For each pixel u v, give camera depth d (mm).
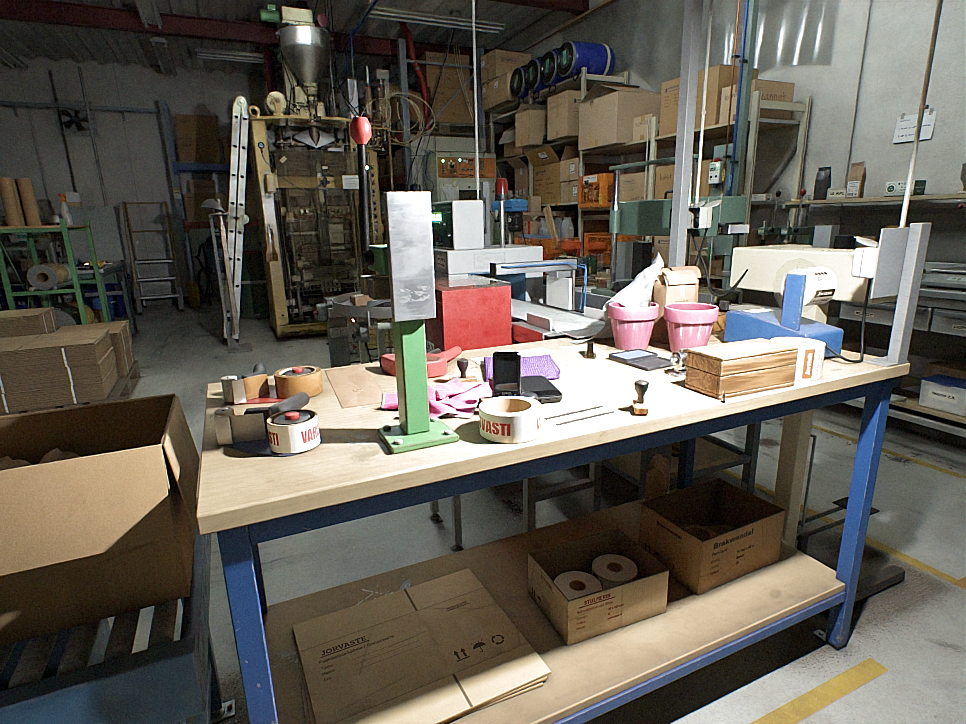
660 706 1423
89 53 7646
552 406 1120
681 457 2062
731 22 4306
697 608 1456
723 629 1381
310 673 1252
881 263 1276
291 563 2061
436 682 1219
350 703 1171
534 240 5786
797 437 1756
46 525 803
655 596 1413
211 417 1106
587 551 1578
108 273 5596
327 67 8466
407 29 6495
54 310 4463
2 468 971
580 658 1301
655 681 1265
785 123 3803
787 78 3954
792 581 1553
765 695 1447
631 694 1239
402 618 1418
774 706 1414
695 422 1092
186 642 853
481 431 973
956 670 1510
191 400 4023
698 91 4039
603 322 1911
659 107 4859
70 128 7997
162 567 910
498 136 8009
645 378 1296
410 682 1220
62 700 773
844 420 3324
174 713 845
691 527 1648
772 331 1455
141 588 904
